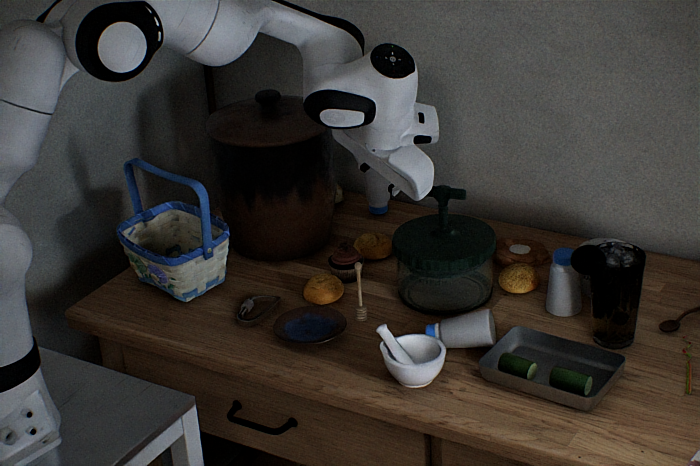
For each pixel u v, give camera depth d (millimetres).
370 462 1997
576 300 2076
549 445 1768
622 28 2126
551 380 1876
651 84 2142
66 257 2370
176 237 2308
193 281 2170
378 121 1936
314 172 2243
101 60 1622
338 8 2409
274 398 2050
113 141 2426
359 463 2011
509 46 2252
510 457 1802
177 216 2295
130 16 1628
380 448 1971
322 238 2333
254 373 2008
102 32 1611
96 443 1810
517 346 2003
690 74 2098
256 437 2115
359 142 2072
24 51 1626
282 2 1884
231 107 2315
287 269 2287
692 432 1777
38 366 1802
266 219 2251
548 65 2228
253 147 2181
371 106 1888
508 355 1919
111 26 1614
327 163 2272
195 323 2131
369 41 2404
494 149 2363
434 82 2368
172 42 1739
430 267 2056
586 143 2256
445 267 2051
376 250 2287
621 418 1817
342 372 1968
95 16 1618
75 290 2411
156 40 1666
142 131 2497
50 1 2205
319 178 2258
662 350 1973
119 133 2437
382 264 2284
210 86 2652
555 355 1974
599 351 1933
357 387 1928
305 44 1942
